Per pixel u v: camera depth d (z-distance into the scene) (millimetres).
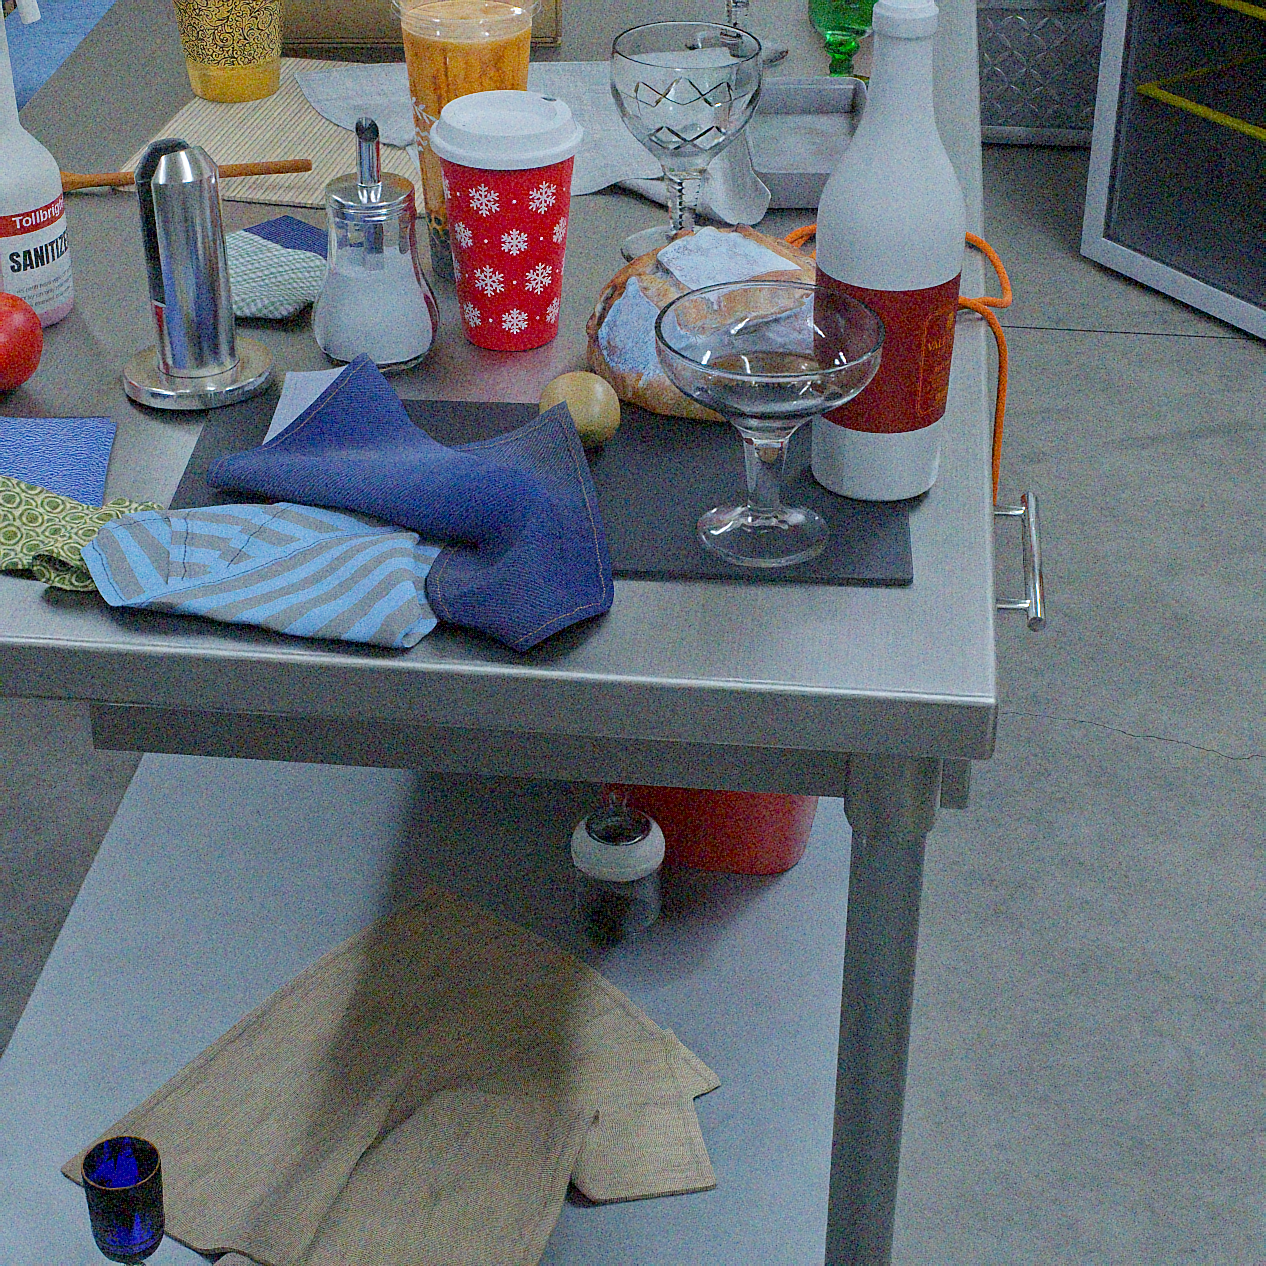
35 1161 1961
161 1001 2122
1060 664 3062
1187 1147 2359
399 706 1366
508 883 2263
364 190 1603
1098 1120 2389
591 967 2159
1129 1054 2468
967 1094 2417
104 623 1382
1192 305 3898
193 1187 1933
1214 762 2890
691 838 2264
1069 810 2808
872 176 1403
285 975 2152
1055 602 3184
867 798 1400
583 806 2363
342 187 1608
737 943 2195
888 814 1400
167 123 2009
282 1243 1850
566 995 2126
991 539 1473
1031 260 4080
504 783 2393
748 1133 1995
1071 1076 2440
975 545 1464
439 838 2319
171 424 1582
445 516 1412
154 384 1594
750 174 1882
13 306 1593
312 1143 1974
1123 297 3963
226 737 1534
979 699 1330
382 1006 2113
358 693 1364
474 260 1641
